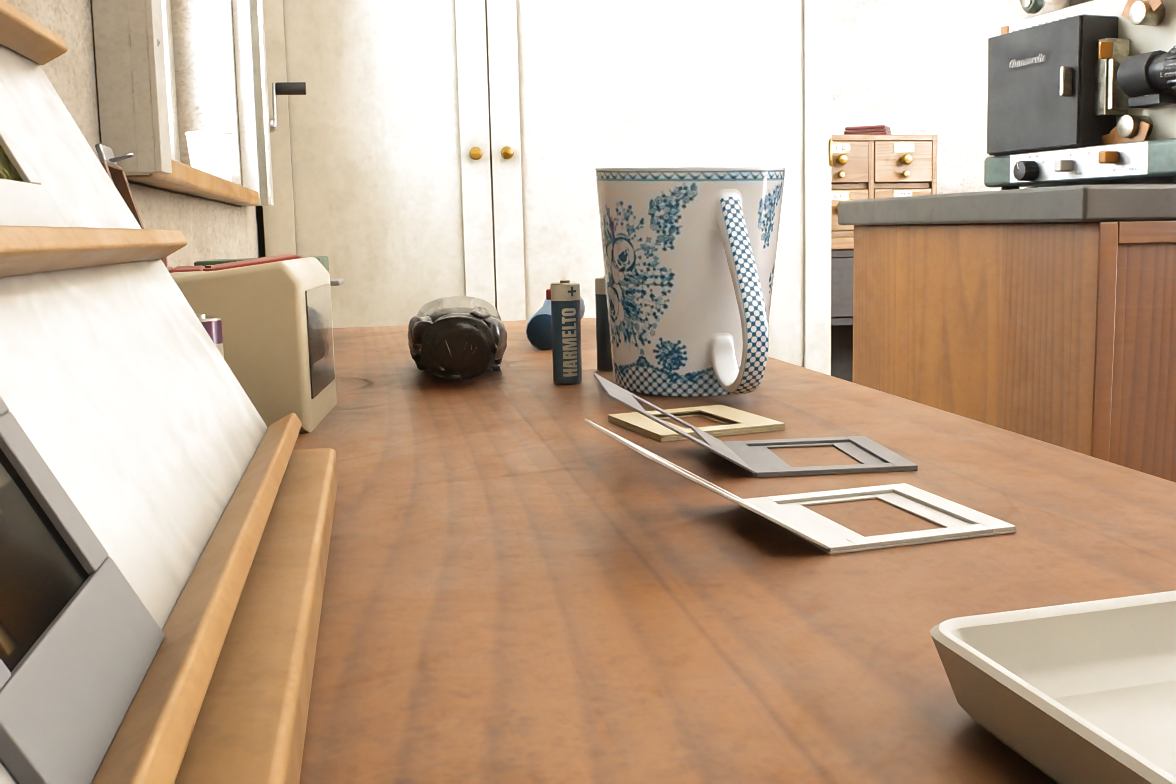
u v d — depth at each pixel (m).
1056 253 0.953
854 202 1.317
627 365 0.507
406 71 2.224
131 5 0.923
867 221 1.285
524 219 2.308
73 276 0.218
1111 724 0.157
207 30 1.922
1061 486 0.312
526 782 0.152
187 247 1.363
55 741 0.108
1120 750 0.126
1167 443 0.937
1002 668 0.151
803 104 2.386
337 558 0.261
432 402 0.499
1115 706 0.163
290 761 0.139
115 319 0.230
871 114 3.055
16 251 0.161
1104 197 0.890
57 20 0.814
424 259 2.281
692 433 0.397
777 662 0.192
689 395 0.496
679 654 0.197
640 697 0.179
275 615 0.186
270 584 0.203
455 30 2.231
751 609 0.219
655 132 2.334
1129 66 1.048
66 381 0.179
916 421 0.421
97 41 0.922
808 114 2.383
